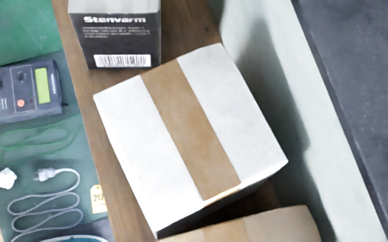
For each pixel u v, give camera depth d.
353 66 0.489
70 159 1.618
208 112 0.589
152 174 0.565
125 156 0.569
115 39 0.730
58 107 1.596
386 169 0.462
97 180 1.604
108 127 0.578
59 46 1.721
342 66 0.489
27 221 1.556
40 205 1.572
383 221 0.458
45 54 1.710
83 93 0.822
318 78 0.518
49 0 1.767
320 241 0.590
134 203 0.778
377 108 0.479
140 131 0.578
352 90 0.482
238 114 0.591
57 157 1.617
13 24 1.733
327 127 0.531
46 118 1.651
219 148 0.577
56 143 1.628
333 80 0.484
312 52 0.507
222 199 0.618
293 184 0.701
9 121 1.618
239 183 0.567
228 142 0.580
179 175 0.566
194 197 0.561
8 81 1.609
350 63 0.490
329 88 0.492
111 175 0.788
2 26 1.729
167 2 0.877
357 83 0.485
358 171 0.487
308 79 0.545
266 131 0.587
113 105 0.585
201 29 0.867
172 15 0.871
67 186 1.593
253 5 0.654
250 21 0.685
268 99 0.704
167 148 0.574
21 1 1.759
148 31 0.709
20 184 1.586
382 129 0.473
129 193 0.781
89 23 0.682
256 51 0.696
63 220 1.563
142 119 0.582
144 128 0.579
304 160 0.629
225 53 0.612
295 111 0.612
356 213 0.520
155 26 0.696
